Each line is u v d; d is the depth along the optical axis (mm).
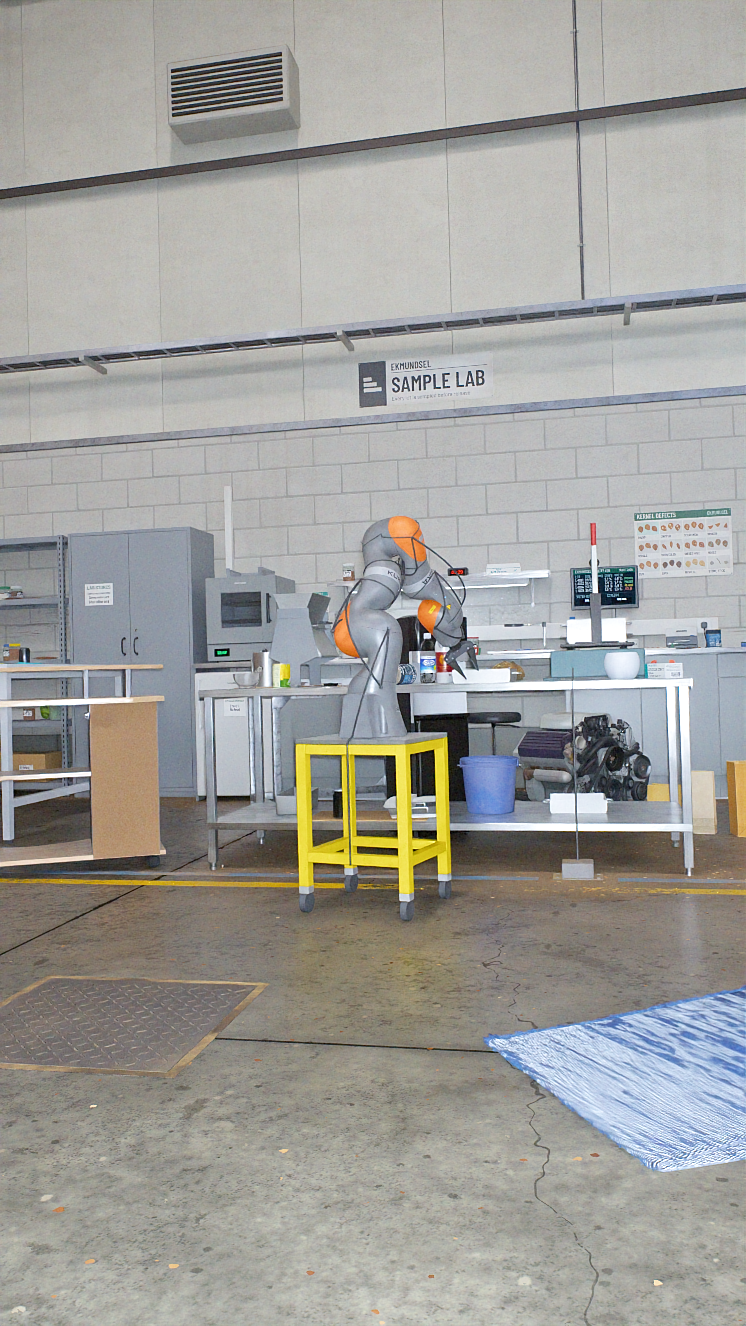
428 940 3090
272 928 3290
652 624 6794
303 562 7347
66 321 7750
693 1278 1348
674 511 6817
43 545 7722
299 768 3501
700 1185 1589
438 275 7169
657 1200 1548
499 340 7076
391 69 7255
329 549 7309
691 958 2824
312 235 7360
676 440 6828
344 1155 1721
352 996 2572
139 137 7645
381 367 7242
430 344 7175
